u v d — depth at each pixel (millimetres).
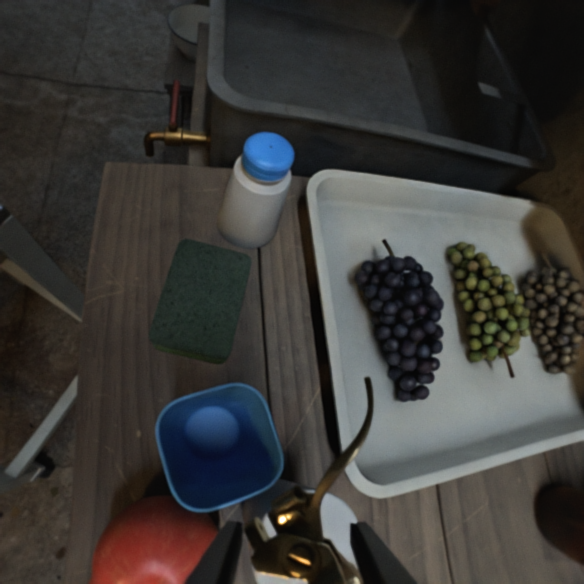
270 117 333
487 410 338
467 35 582
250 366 291
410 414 312
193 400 194
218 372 281
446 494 298
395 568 68
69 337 953
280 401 288
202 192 334
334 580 76
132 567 161
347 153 400
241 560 236
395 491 248
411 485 253
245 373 288
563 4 478
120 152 1206
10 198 1032
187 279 268
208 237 320
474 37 567
